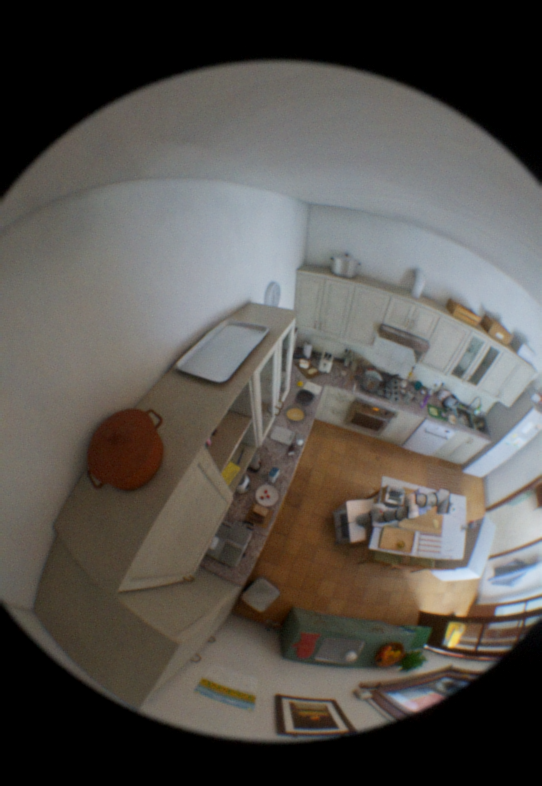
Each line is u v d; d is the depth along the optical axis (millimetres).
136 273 509
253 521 1569
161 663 165
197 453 597
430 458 2892
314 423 3364
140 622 255
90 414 513
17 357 222
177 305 757
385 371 2826
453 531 1461
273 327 1087
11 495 196
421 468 2784
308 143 212
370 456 2966
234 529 1429
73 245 255
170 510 569
